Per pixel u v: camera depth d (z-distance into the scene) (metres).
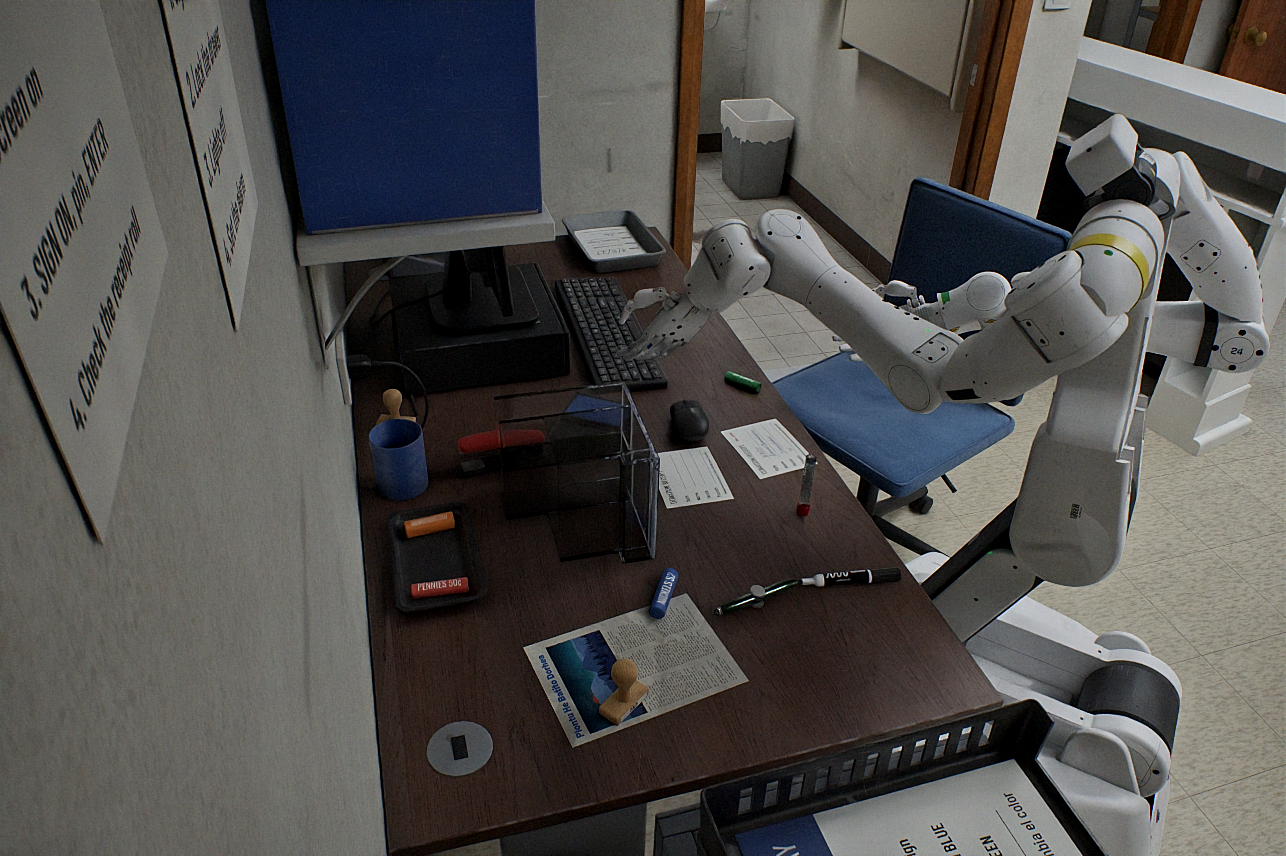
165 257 0.371
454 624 1.250
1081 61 2.834
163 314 0.364
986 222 2.108
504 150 0.989
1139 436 1.373
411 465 1.426
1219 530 2.573
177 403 0.367
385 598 1.285
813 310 1.370
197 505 0.376
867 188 3.794
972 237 2.148
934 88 3.074
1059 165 3.097
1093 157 1.115
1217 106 2.512
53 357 0.232
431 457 1.547
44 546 0.214
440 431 1.607
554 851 1.140
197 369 0.414
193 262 0.438
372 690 1.150
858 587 1.324
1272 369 3.303
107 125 0.310
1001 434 2.159
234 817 0.355
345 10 0.872
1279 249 2.534
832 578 1.315
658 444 1.592
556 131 2.424
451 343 1.662
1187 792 1.892
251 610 0.457
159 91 0.410
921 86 3.319
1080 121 3.118
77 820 0.208
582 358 1.809
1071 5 2.630
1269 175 2.637
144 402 0.319
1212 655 2.198
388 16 0.885
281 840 0.438
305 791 0.531
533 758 1.083
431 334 1.686
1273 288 2.635
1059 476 1.303
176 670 0.309
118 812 0.234
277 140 0.948
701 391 1.729
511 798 1.040
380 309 1.957
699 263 1.421
